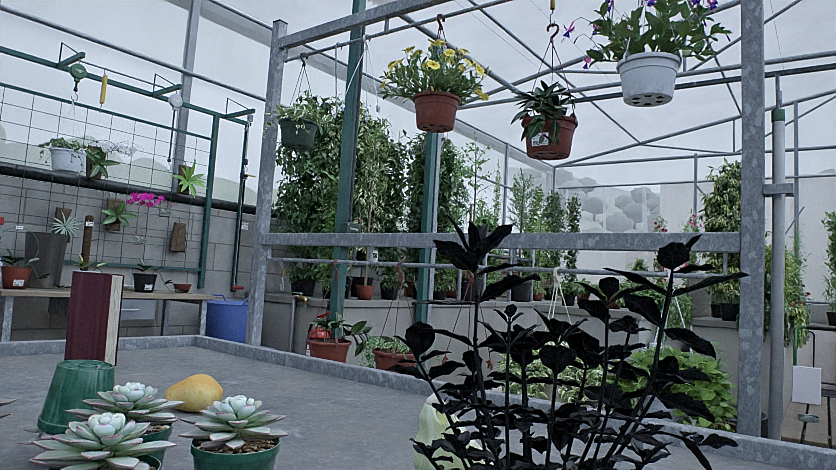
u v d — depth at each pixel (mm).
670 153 8302
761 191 1096
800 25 5443
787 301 4314
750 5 1139
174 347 1725
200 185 3865
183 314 3922
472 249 410
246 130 4310
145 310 3110
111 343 1334
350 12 4586
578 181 9112
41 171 3190
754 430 1061
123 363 1388
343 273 3817
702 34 1165
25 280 2749
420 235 1590
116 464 439
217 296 4143
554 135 1265
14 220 3082
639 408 379
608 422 1004
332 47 1905
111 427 463
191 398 944
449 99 1571
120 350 1589
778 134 1095
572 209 8387
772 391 1058
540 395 1284
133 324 3633
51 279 2951
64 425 648
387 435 909
